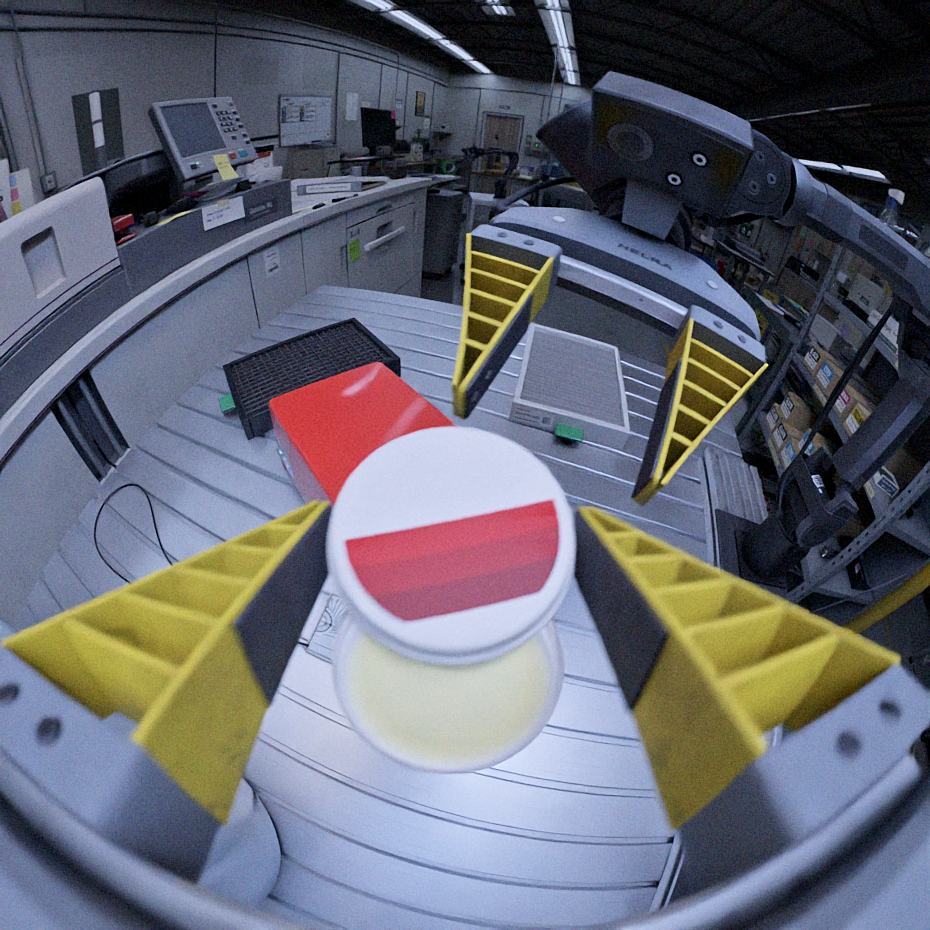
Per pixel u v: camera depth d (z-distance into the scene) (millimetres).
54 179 716
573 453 567
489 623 74
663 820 232
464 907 176
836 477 917
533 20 1951
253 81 1641
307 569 77
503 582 79
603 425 556
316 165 2622
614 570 68
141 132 1108
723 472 518
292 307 822
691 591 56
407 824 241
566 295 2975
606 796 261
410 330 761
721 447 622
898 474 631
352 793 256
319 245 996
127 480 467
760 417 1294
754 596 52
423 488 91
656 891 166
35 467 344
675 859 185
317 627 358
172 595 55
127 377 527
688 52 1623
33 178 588
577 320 2655
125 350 500
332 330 682
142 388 576
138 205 591
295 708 306
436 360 693
